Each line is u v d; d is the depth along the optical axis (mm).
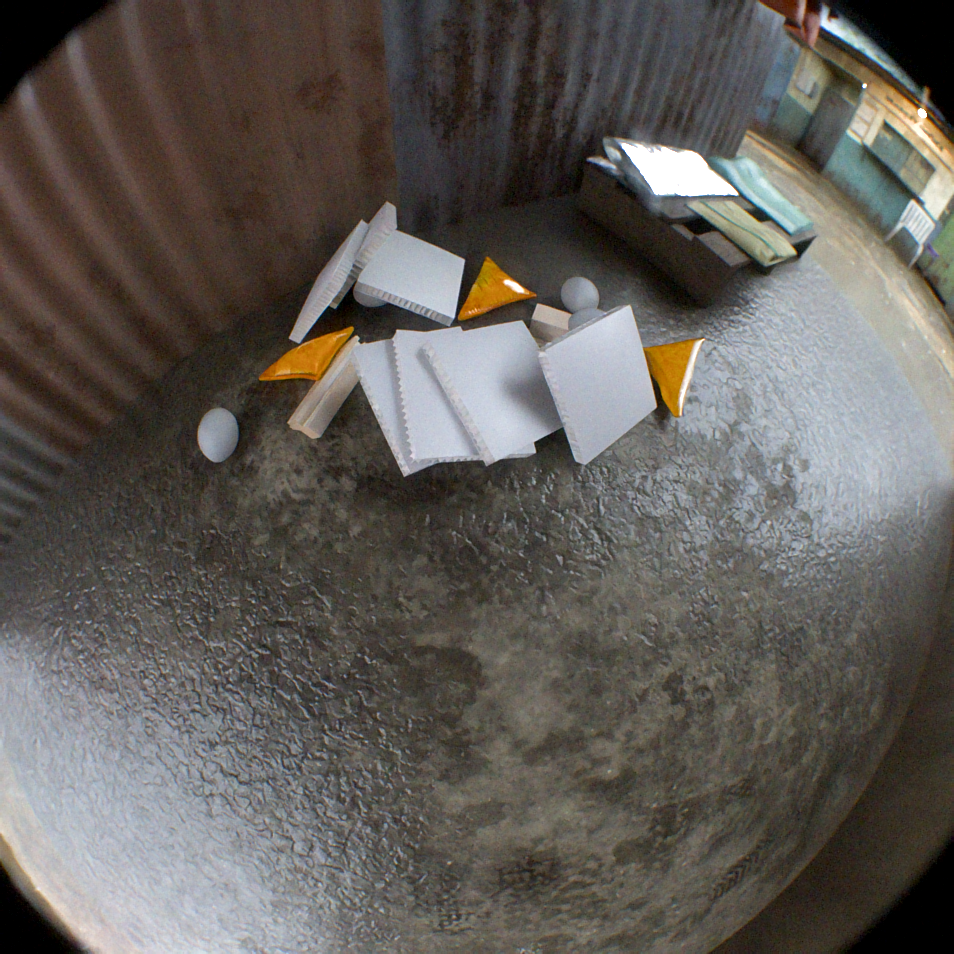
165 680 366
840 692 357
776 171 1331
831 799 273
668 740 362
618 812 329
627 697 385
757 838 277
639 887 273
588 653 405
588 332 412
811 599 419
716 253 497
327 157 404
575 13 243
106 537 429
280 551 438
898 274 1199
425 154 483
